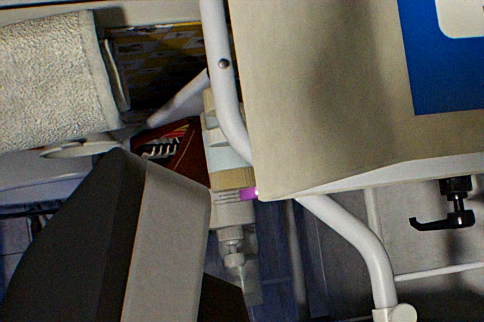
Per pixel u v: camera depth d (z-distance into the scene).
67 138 0.890
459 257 1.238
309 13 0.242
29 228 3.856
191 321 0.072
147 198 0.075
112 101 0.855
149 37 0.938
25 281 0.086
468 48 0.221
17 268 0.089
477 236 1.191
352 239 0.920
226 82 0.882
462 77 0.221
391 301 0.925
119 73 0.926
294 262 1.599
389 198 1.392
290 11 0.251
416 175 0.306
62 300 0.075
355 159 0.232
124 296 0.070
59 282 0.078
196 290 0.074
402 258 1.383
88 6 0.881
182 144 1.104
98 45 0.827
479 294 1.207
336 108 0.237
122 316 0.069
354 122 0.230
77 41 0.824
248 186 1.079
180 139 1.224
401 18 0.216
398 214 1.374
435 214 1.278
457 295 1.257
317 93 0.244
